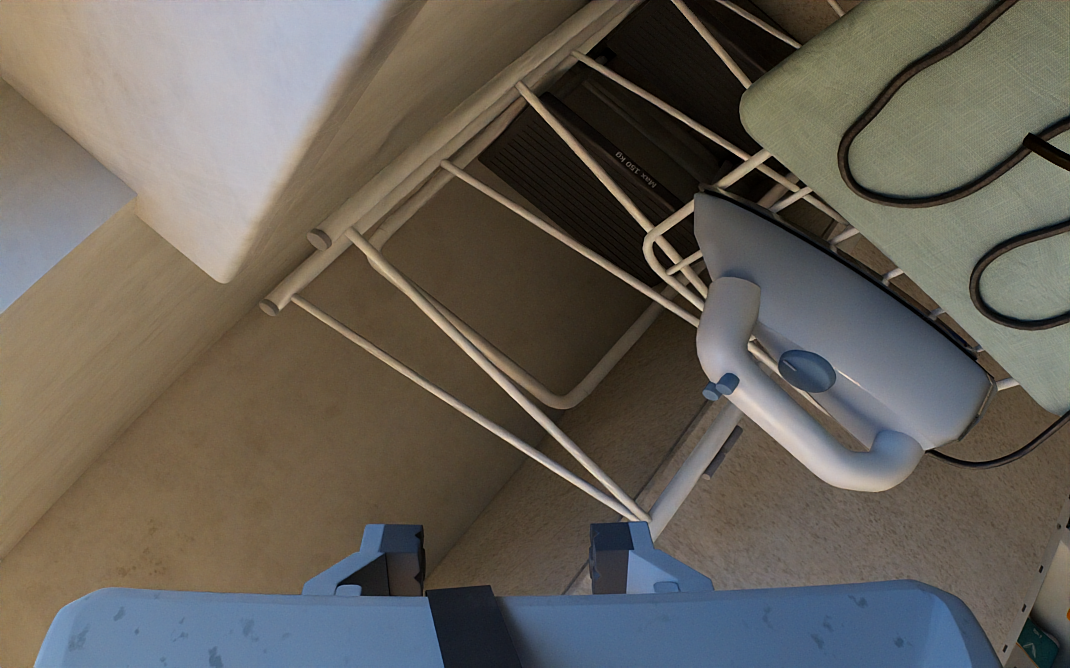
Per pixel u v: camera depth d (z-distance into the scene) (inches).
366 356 59.13
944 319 52.46
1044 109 19.09
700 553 41.79
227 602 8.31
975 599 47.97
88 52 13.83
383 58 11.78
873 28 20.03
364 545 9.92
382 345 59.75
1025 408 53.61
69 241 16.28
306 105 12.00
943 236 23.72
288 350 57.20
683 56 56.33
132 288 23.57
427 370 60.52
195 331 42.69
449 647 7.52
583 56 43.47
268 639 7.85
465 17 29.46
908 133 21.84
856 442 47.18
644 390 53.68
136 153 15.73
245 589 52.26
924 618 8.06
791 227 27.14
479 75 48.45
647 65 58.41
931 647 7.65
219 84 12.65
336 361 58.25
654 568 9.58
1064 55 17.71
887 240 24.93
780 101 23.21
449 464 59.40
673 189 72.59
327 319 34.84
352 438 57.35
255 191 14.53
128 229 18.54
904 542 46.82
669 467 42.34
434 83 37.66
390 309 60.62
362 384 58.53
